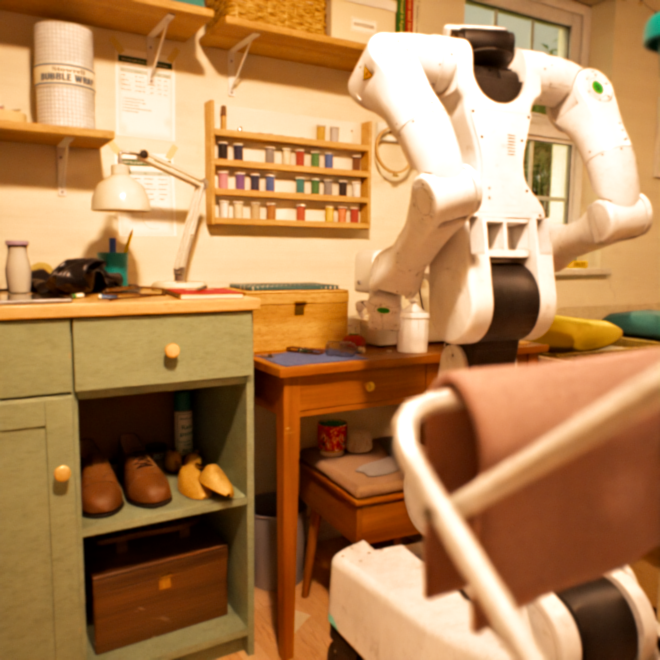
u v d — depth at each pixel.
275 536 1.882
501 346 1.248
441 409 0.354
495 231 1.230
